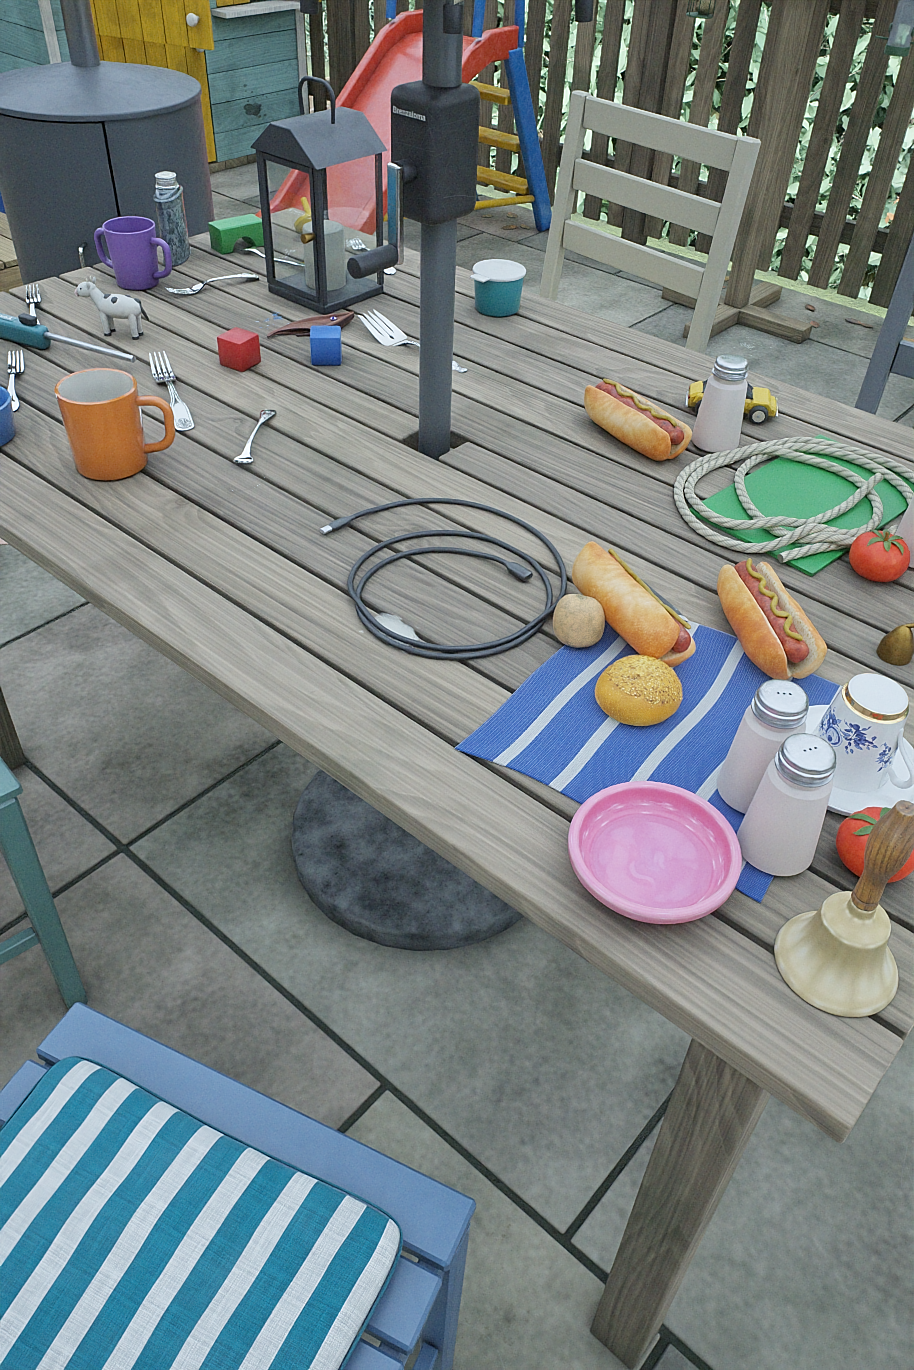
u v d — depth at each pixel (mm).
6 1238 792
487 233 3984
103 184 2170
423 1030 1476
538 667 942
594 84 6002
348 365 1393
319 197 1405
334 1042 1458
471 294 1593
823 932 683
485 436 1260
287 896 1640
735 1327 1210
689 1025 694
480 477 1190
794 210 3464
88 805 1765
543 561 1067
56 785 1801
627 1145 1364
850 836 759
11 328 1388
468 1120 1381
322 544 1076
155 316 1488
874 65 3105
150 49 3955
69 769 1826
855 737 804
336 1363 755
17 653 2052
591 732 879
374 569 1038
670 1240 952
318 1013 1490
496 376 1384
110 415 1100
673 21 3440
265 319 1495
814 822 735
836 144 6243
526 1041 1469
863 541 1045
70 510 1106
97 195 2180
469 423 1283
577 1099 1408
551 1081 1426
